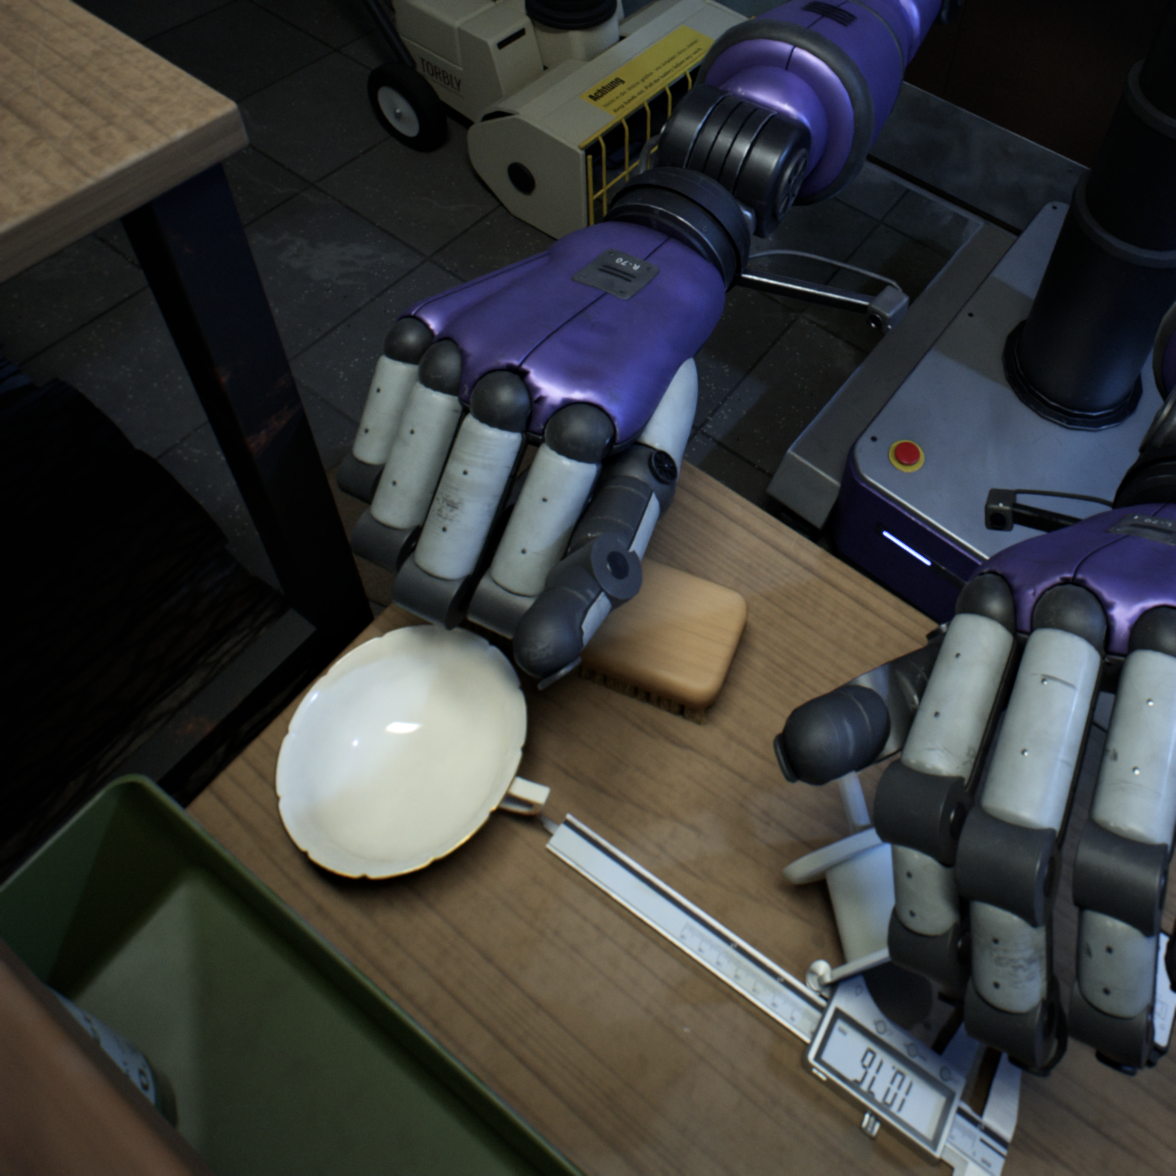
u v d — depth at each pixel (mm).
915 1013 483
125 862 440
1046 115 1927
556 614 409
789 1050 467
